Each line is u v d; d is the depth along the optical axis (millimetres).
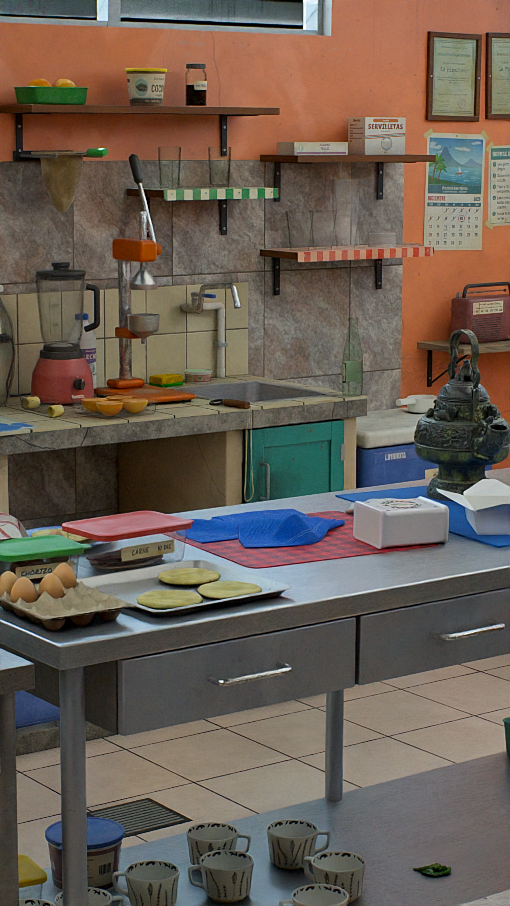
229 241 6032
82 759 2986
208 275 6003
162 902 3563
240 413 5379
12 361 5477
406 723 5461
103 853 3645
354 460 5699
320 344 6308
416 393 6590
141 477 5787
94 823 3743
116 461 5894
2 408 5360
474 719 5500
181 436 5588
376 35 6268
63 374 5396
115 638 2953
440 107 6469
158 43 5774
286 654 3166
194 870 3790
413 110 6406
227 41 5922
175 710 3046
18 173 5552
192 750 5214
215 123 5938
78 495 5829
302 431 5529
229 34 5923
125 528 3396
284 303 6196
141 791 4887
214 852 3693
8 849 2915
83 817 3002
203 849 3756
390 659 3307
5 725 2881
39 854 4455
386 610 3292
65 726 2970
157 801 4814
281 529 3625
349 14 6190
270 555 3511
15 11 7469
